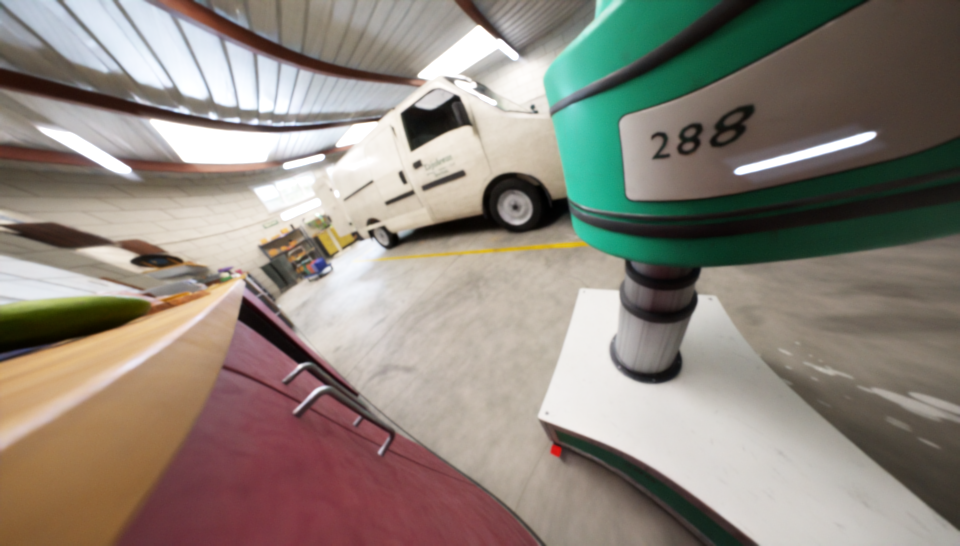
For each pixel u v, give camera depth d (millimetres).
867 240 144
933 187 127
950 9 98
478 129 1824
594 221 261
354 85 3220
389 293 2146
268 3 1823
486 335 1188
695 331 470
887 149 117
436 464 445
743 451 302
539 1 2850
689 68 120
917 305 644
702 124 128
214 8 1813
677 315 317
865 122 112
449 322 1404
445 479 340
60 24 1898
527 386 833
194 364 110
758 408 332
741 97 115
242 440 108
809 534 262
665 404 371
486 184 2145
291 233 5447
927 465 448
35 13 1855
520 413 737
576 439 442
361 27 2224
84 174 3462
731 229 151
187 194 3929
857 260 782
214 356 127
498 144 1829
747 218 145
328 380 257
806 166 123
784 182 128
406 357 1228
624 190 200
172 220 3803
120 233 3538
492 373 951
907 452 458
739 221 147
